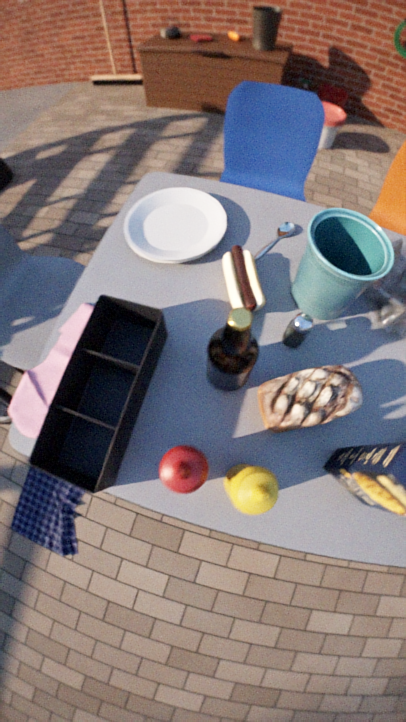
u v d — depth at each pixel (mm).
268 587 984
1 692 742
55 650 857
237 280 556
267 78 1677
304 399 411
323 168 1812
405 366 530
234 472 374
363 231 463
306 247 464
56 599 944
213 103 1981
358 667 828
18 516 1061
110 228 646
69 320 559
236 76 1722
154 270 602
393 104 1900
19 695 749
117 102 2189
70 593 958
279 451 478
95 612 935
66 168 1823
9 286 940
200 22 1728
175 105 2069
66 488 1114
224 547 1045
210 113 2069
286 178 1071
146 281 593
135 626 920
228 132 962
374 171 1835
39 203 1696
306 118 853
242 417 499
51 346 543
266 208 669
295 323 474
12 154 1949
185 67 1733
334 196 1706
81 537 1047
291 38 1693
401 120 1998
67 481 377
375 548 415
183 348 542
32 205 1693
